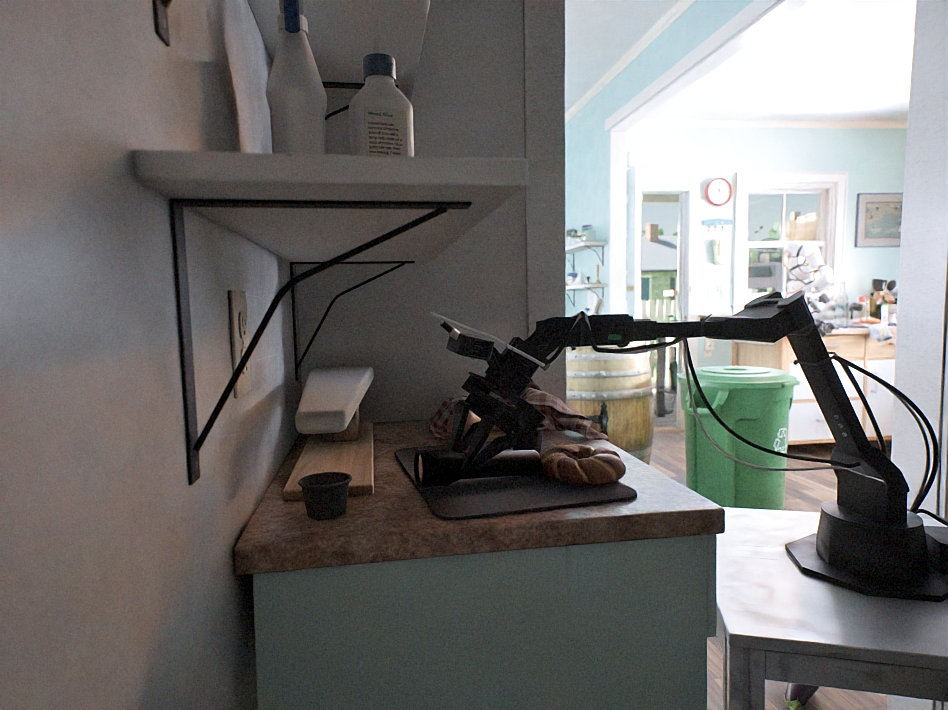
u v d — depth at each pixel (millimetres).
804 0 2350
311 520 688
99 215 346
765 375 3142
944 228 1462
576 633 692
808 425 4332
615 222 4050
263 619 635
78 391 313
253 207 495
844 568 909
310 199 479
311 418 684
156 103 448
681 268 5279
